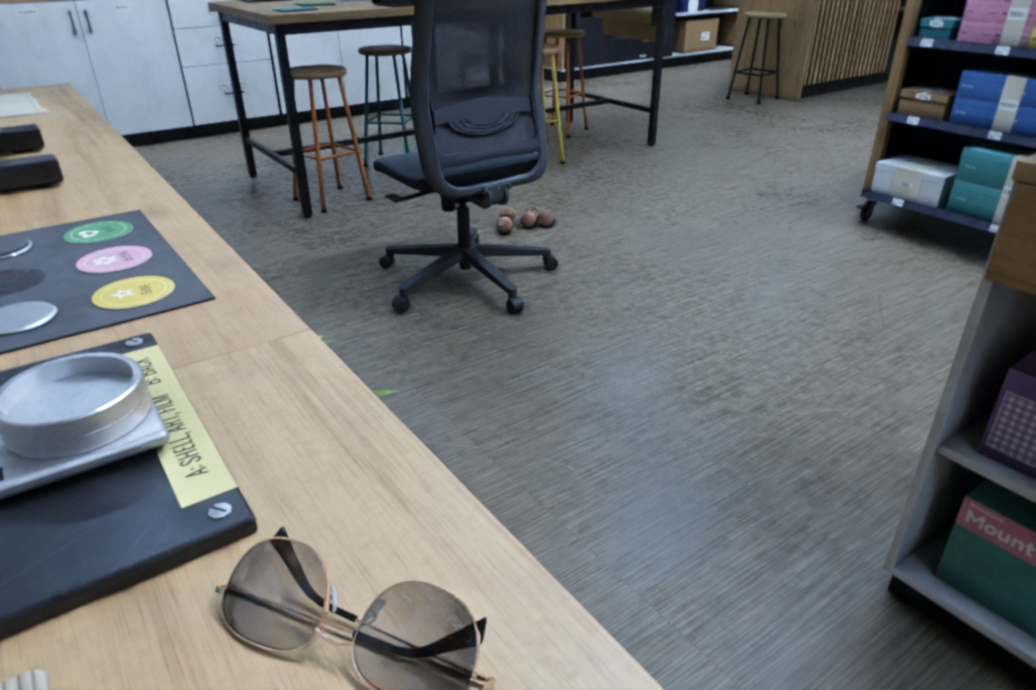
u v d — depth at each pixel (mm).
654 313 2600
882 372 2240
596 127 5119
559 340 2432
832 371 2247
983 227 2901
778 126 5104
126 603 352
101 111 4522
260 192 3870
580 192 3829
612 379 2216
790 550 1597
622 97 6056
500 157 2665
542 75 4241
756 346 2387
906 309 2613
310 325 2539
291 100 3242
